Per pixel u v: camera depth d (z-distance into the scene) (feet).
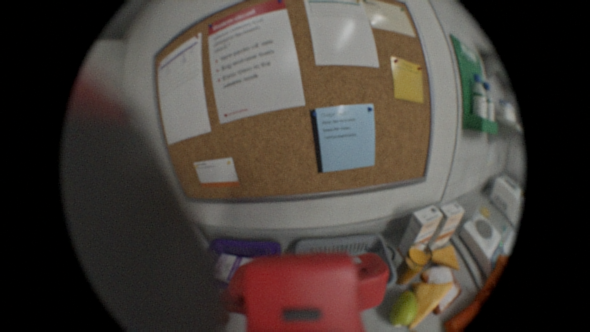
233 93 0.904
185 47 0.721
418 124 0.843
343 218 1.311
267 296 0.173
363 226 1.259
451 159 0.921
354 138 0.959
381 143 0.955
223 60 0.797
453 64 0.483
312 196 1.169
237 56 0.785
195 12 0.568
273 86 0.871
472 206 0.893
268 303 0.167
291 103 0.910
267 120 0.976
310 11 0.597
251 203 1.332
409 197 1.158
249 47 0.754
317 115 0.924
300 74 0.828
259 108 0.939
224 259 1.253
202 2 0.514
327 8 0.567
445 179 1.023
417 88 0.722
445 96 0.693
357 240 1.171
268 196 1.227
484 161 0.749
